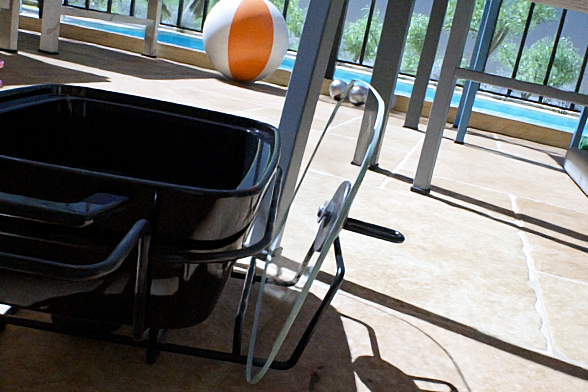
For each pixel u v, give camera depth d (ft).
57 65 5.008
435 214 2.567
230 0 6.254
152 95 4.366
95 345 1.108
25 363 1.011
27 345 1.063
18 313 1.160
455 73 2.694
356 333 1.356
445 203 2.813
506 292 1.804
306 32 1.591
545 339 1.526
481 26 6.022
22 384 0.955
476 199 3.036
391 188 2.900
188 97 4.643
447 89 2.735
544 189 3.734
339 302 1.500
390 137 4.696
